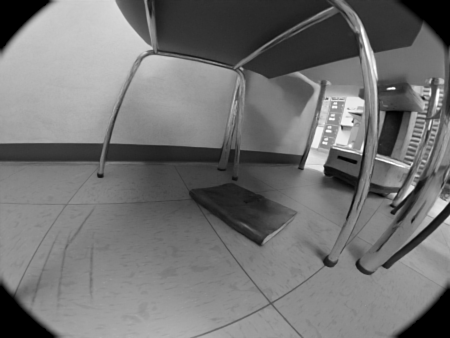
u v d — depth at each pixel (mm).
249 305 126
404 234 128
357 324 80
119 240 192
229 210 301
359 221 346
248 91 668
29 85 251
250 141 796
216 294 138
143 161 582
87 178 363
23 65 204
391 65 336
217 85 592
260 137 816
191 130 629
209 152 709
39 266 92
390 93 455
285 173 788
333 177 883
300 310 116
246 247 233
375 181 537
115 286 117
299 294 140
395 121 609
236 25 175
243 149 797
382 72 412
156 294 123
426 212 110
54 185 277
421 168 1121
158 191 384
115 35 325
